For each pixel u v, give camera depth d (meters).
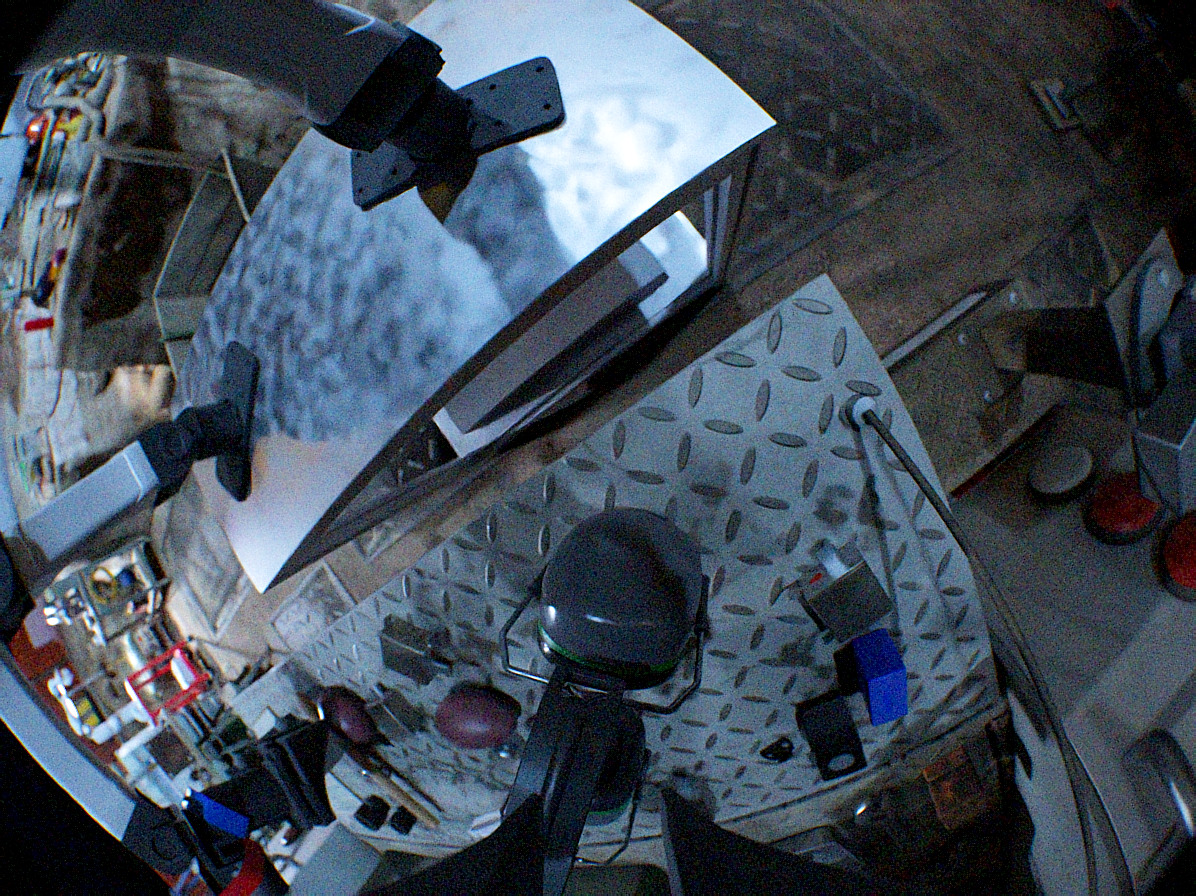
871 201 0.850
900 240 0.862
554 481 0.297
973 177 0.741
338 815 0.635
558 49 0.246
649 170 0.262
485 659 0.356
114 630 2.635
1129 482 0.218
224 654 2.270
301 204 0.329
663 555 0.215
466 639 0.354
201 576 2.040
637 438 0.277
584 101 0.256
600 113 0.256
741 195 0.384
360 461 0.376
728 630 0.295
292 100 0.124
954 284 0.848
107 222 0.629
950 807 0.223
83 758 0.091
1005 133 0.651
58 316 0.646
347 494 0.419
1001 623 0.287
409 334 0.332
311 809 0.268
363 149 0.213
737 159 0.262
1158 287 0.105
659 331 1.069
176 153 0.662
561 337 0.872
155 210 0.826
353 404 0.363
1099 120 0.430
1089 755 0.109
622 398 1.137
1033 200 0.687
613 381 1.132
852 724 0.269
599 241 0.282
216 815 0.175
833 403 0.243
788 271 0.961
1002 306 0.401
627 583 0.200
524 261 0.297
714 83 0.232
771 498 0.266
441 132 0.247
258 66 0.089
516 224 0.292
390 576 1.493
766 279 0.980
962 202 0.776
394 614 0.371
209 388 0.423
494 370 0.922
